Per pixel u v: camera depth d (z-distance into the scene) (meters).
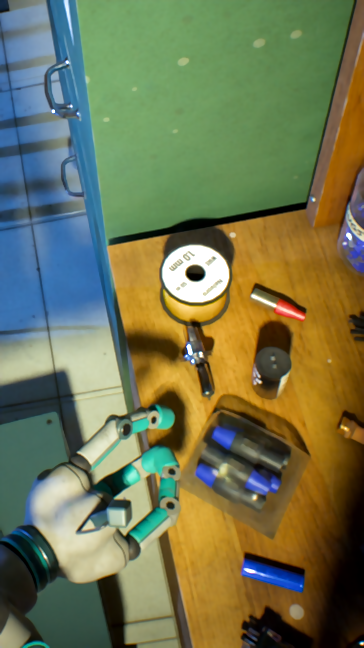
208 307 1.063
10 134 2.423
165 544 1.390
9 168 2.354
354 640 0.874
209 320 1.095
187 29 0.894
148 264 1.159
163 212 1.183
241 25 0.898
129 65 0.928
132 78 0.946
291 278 1.114
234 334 1.082
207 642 0.893
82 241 2.183
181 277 1.069
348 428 0.975
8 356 2.034
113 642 1.565
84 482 0.799
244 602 0.909
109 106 0.981
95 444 0.824
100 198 1.138
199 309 1.063
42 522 0.785
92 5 0.849
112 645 1.432
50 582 0.774
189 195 1.156
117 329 1.479
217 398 1.039
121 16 0.867
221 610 0.908
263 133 1.060
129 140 1.039
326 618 0.889
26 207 2.271
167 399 1.048
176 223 1.212
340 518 0.941
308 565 0.919
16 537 0.774
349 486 0.958
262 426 1.011
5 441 1.606
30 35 2.635
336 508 0.947
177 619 1.479
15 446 1.597
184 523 0.964
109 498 0.782
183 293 1.056
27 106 2.472
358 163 1.031
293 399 1.024
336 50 0.949
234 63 0.946
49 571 0.766
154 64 0.932
